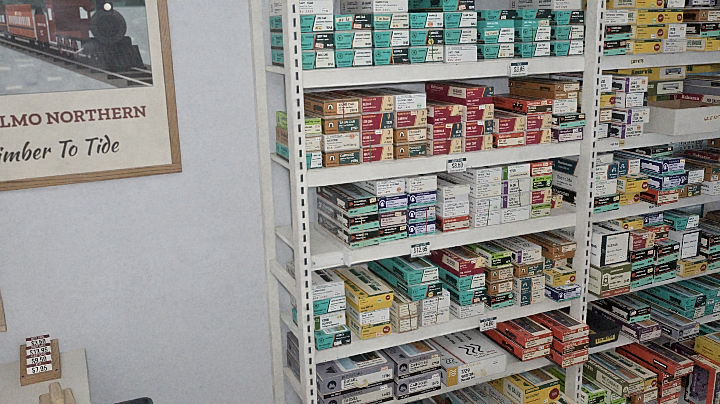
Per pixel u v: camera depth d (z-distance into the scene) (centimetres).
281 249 183.3
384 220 162.6
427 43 156.9
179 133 165.7
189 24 161.0
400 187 163.9
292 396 194.8
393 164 160.1
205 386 183.3
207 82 165.7
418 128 160.9
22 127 151.1
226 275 178.7
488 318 178.5
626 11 175.0
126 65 156.9
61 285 162.5
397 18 152.6
